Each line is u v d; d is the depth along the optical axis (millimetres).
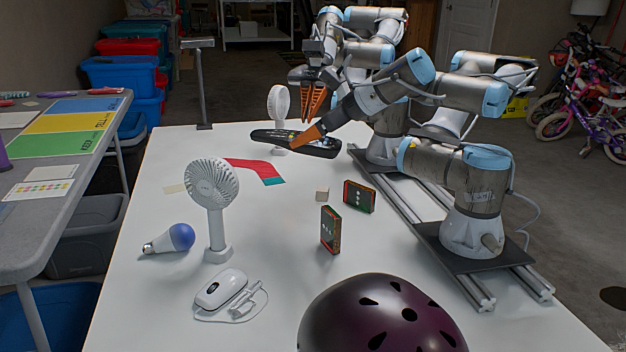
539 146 3559
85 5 4005
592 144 3618
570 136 3794
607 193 2794
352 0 6882
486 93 718
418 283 826
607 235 2337
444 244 876
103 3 4744
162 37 4509
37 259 891
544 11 4051
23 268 865
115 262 874
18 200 1104
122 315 740
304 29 6597
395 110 1194
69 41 3441
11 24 2431
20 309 1665
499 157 781
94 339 690
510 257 846
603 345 692
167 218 1034
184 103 4606
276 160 1365
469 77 756
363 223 1024
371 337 519
